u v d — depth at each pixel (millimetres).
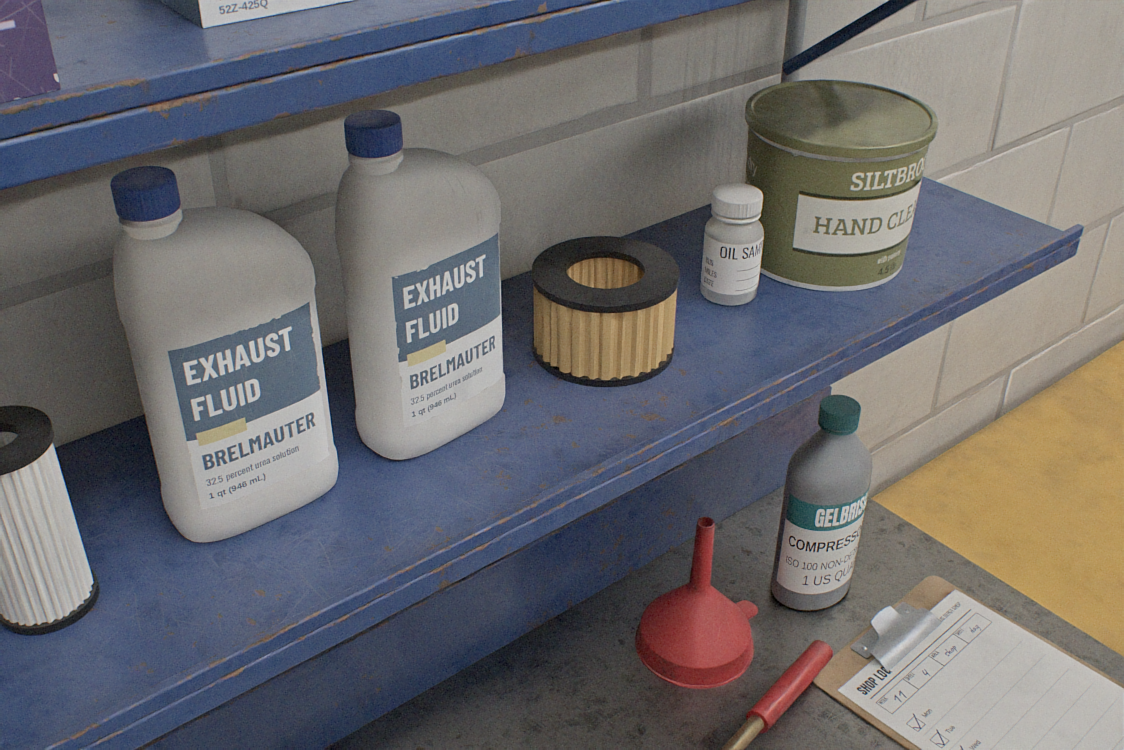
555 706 1155
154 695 611
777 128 953
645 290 855
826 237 967
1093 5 1495
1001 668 1190
